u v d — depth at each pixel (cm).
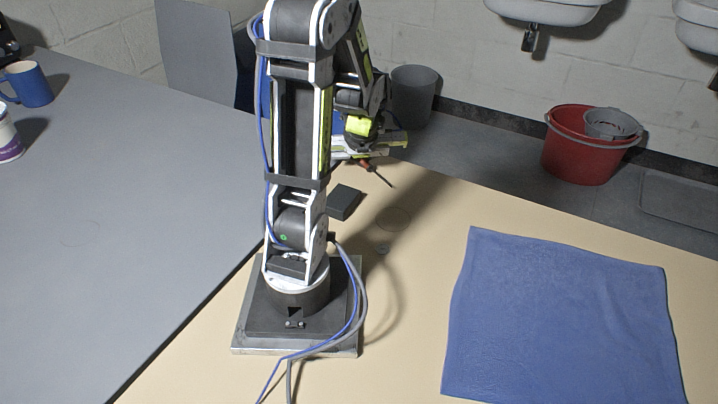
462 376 60.6
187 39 159.7
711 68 176.7
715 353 63.4
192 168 95.0
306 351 59.6
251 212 85.0
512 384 59.8
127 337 65.4
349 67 67.5
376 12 232.2
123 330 66.2
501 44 211.1
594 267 74.5
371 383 60.3
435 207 86.0
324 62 49.6
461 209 85.6
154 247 78.4
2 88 121.1
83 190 89.7
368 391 59.5
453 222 83.0
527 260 75.7
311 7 45.4
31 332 66.0
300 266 59.9
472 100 236.1
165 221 83.2
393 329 66.4
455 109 244.3
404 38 233.5
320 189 55.9
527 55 208.4
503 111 231.3
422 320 67.5
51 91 115.3
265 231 59.9
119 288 71.9
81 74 127.0
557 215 84.3
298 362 62.5
